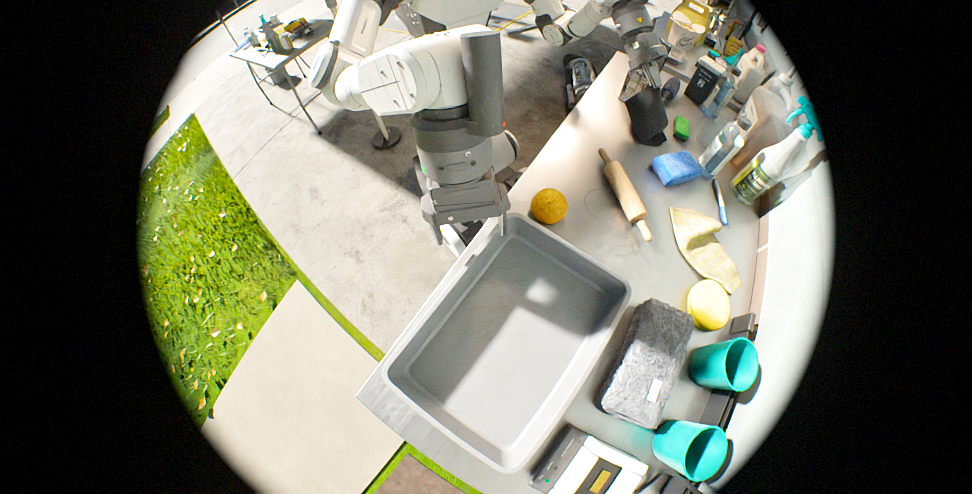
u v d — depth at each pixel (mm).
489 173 331
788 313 298
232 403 1015
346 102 335
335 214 1563
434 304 399
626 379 335
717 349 322
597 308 439
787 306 308
